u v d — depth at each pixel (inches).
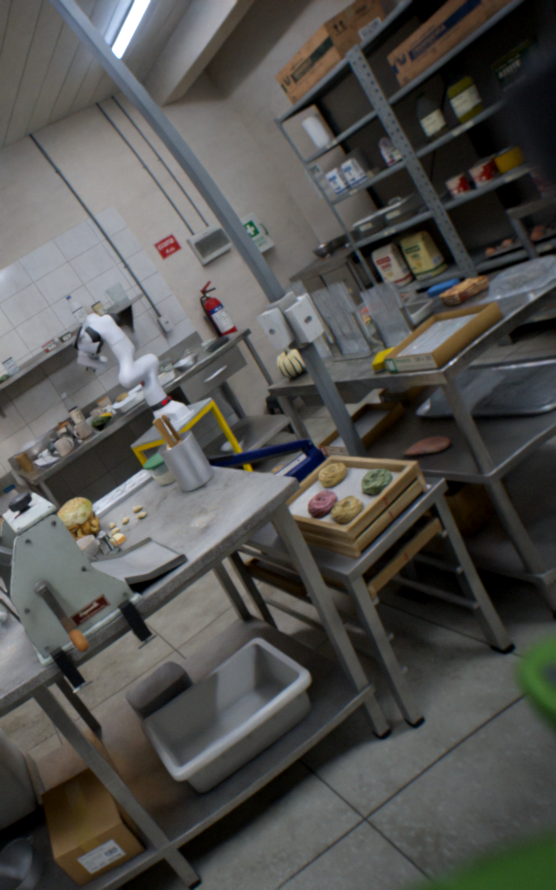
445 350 48.28
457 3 88.04
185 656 94.82
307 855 47.42
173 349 160.89
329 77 108.66
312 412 156.25
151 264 159.86
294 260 165.60
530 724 46.43
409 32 106.78
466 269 107.71
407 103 113.44
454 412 49.65
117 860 50.85
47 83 125.03
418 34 93.29
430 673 56.19
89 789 58.23
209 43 124.65
